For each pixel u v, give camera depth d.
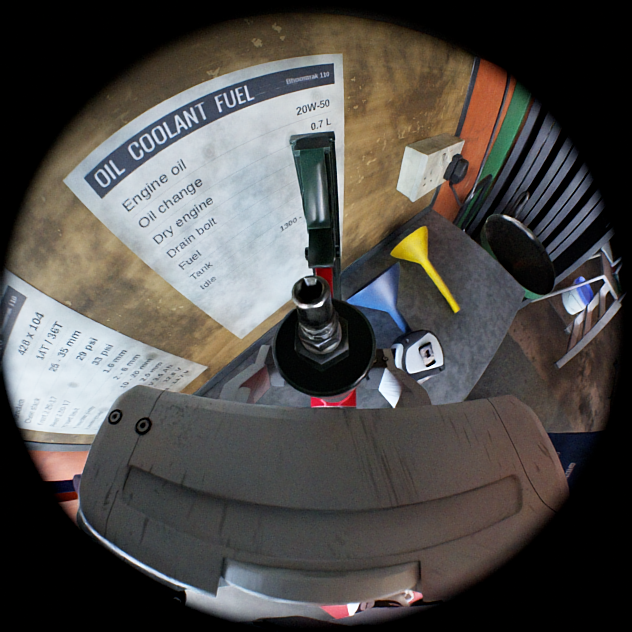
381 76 0.121
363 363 0.088
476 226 0.977
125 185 0.086
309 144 0.080
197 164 0.111
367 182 0.248
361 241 0.364
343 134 0.164
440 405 0.077
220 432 0.068
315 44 0.075
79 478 0.112
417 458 0.059
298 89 0.105
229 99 0.087
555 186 0.440
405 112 0.177
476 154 0.509
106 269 0.112
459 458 0.056
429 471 0.054
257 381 0.107
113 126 0.055
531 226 0.741
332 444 0.066
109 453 0.051
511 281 0.395
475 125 0.350
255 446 0.065
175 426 0.067
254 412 0.076
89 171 0.062
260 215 0.185
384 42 0.085
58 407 0.124
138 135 0.070
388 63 0.109
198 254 0.169
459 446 0.060
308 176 0.084
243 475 0.056
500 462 0.050
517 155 0.512
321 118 0.138
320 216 0.094
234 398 0.090
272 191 0.172
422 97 0.165
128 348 0.173
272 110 0.111
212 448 0.062
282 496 0.051
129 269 0.128
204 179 0.124
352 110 0.145
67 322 0.103
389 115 0.171
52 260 0.072
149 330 0.182
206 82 0.069
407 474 0.055
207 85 0.072
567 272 0.596
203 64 0.058
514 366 1.108
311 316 0.059
